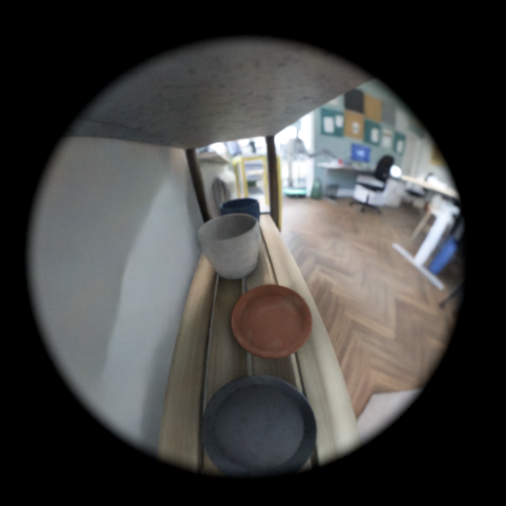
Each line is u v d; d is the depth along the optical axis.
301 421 0.095
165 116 0.133
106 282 0.143
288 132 4.202
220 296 0.295
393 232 1.184
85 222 0.111
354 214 1.692
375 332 0.479
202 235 0.317
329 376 0.137
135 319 0.187
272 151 0.445
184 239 0.445
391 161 1.067
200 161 0.611
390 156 1.021
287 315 0.232
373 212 1.735
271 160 0.469
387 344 0.406
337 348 0.487
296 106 0.158
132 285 0.198
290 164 2.167
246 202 0.510
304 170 4.931
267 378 0.142
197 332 0.229
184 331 0.231
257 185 3.609
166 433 0.084
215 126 0.243
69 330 0.070
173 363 0.179
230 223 0.372
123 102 0.062
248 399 0.130
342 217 1.625
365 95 1.099
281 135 4.299
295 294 0.250
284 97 0.129
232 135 0.355
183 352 0.197
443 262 0.467
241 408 0.120
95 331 0.105
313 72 0.063
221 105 0.146
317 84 0.084
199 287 0.325
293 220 1.663
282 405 0.117
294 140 1.814
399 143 1.565
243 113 0.190
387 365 0.332
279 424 0.097
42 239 0.053
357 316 0.583
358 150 1.747
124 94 0.052
